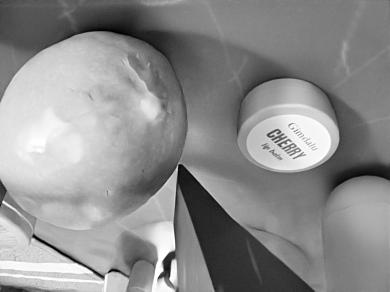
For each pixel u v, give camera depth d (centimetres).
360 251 11.6
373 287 10.6
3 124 8.5
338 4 7.6
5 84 13.9
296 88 10.0
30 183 8.4
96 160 7.7
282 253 20.6
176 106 8.7
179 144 9.3
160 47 10.8
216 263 6.0
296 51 9.5
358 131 11.6
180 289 9.3
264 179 16.1
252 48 9.9
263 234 20.7
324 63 9.5
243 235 6.9
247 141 11.7
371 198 12.0
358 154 12.7
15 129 8.0
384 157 12.3
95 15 10.1
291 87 10.1
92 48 7.7
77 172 7.8
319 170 14.4
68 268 37.8
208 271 5.7
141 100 7.7
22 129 7.9
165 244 21.4
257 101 10.7
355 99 10.4
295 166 12.2
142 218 23.0
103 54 7.6
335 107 11.0
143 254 22.1
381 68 8.9
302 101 9.7
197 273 6.8
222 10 9.0
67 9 10.0
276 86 10.5
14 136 8.1
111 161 7.8
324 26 8.4
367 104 10.4
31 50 11.9
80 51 7.7
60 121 7.4
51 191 8.3
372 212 11.8
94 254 32.2
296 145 11.2
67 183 8.1
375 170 13.2
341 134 12.0
